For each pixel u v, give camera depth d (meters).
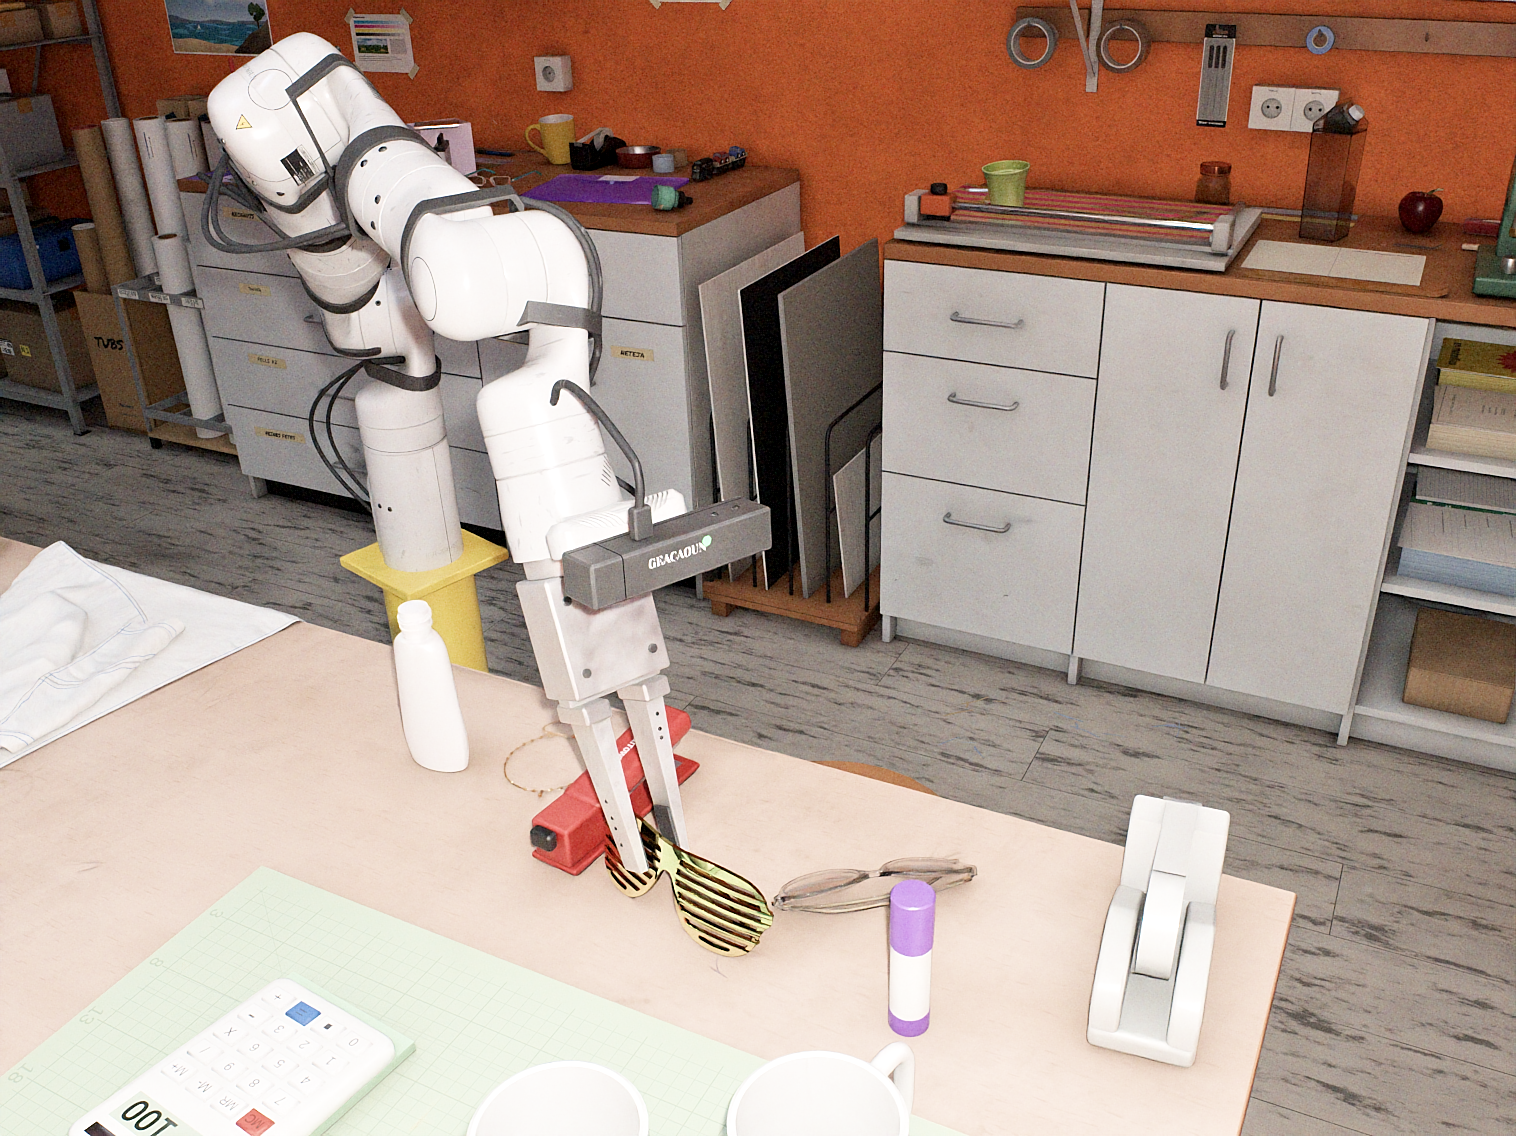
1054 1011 0.781
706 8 3.141
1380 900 2.209
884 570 2.886
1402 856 2.304
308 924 0.856
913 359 2.634
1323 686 2.539
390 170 0.840
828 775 0.991
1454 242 2.472
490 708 1.083
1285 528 2.438
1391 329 2.204
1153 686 2.777
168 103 3.868
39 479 3.959
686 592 3.223
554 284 0.790
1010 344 2.527
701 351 2.942
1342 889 2.236
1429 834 2.353
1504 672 2.480
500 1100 0.617
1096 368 2.470
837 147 3.146
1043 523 2.661
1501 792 2.450
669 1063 0.749
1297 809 2.428
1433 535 2.452
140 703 1.103
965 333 2.559
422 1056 0.758
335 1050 0.736
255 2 3.741
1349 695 2.522
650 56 3.262
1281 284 2.255
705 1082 0.737
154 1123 0.687
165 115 3.895
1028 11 2.797
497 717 1.071
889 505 2.808
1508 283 2.128
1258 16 2.603
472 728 1.058
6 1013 0.798
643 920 0.860
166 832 0.951
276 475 3.671
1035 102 2.892
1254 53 2.651
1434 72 2.521
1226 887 0.870
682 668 2.920
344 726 1.065
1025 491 2.649
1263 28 2.608
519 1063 0.752
